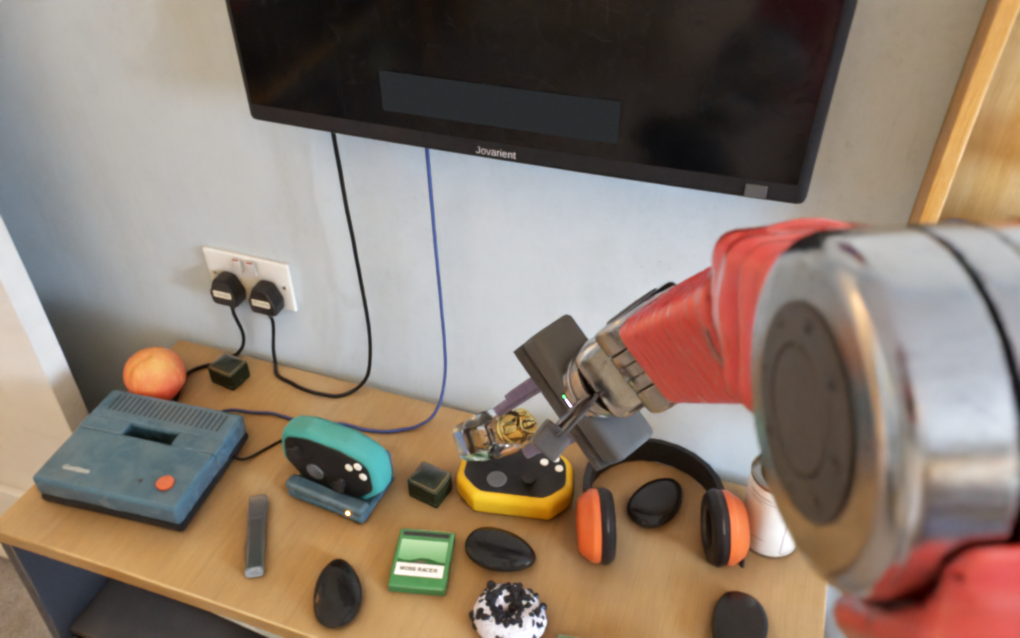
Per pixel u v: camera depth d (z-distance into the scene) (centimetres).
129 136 126.4
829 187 92.3
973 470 21.8
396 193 114.1
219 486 121.0
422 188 112.0
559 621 103.1
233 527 115.5
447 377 131.5
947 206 87.6
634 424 76.7
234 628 131.9
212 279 137.0
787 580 106.5
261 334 142.1
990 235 24.6
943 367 22.0
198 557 112.3
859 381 23.2
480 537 109.9
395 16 89.6
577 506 107.8
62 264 150.5
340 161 109.2
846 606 27.5
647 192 100.3
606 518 103.9
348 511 113.6
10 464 160.1
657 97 84.2
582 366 71.3
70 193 138.7
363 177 114.6
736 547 103.3
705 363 46.3
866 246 24.5
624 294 110.0
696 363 48.1
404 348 131.3
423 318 126.0
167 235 136.2
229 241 131.7
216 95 115.9
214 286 133.5
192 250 136.1
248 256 131.2
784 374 27.8
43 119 131.0
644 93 84.4
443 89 92.3
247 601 107.1
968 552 22.3
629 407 70.1
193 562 111.8
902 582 23.5
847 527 24.6
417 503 117.0
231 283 132.9
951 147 79.0
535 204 106.9
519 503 112.4
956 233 24.9
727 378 38.9
